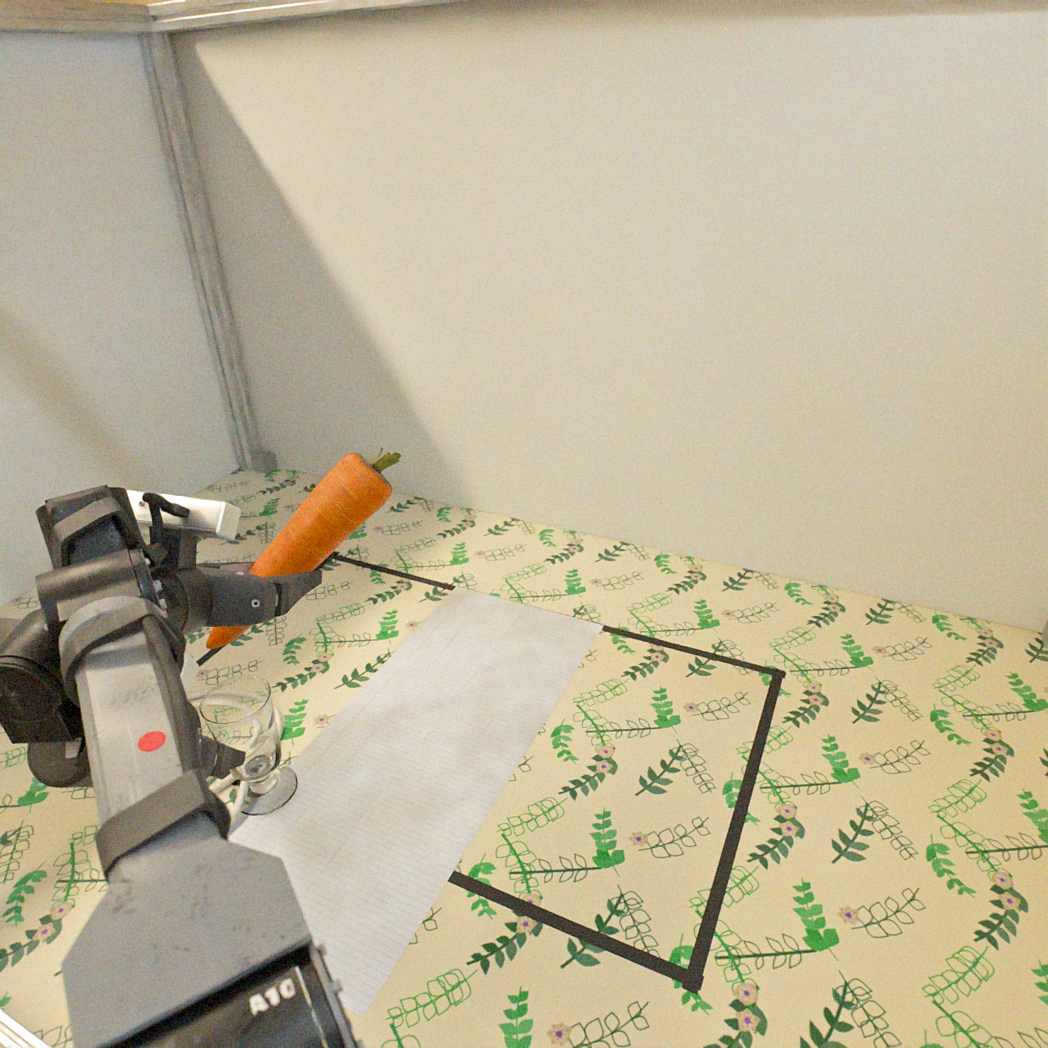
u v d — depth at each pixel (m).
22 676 0.465
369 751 0.943
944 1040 0.631
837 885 0.764
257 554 1.355
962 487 1.050
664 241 1.073
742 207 1.006
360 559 1.330
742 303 1.066
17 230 1.142
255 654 1.114
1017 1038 0.629
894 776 0.881
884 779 0.878
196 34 1.246
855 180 0.933
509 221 1.162
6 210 1.121
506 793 0.881
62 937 0.737
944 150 0.877
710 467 1.209
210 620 0.568
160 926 0.265
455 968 0.704
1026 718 0.951
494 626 1.154
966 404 0.997
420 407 1.413
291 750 0.948
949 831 0.812
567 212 1.115
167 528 0.545
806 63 0.897
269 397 1.579
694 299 1.093
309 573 0.689
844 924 0.727
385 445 1.498
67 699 0.493
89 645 0.374
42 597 0.403
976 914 0.729
